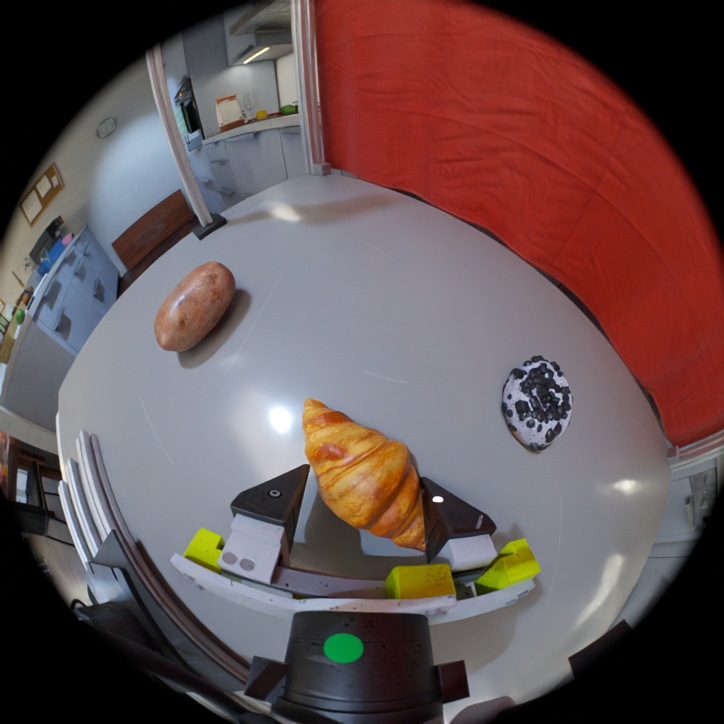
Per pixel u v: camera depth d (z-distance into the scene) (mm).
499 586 54
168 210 1511
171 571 100
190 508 136
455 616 51
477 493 148
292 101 748
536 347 204
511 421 157
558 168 128
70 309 479
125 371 191
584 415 168
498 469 155
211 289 178
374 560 128
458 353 200
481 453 162
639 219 79
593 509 121
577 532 114
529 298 234
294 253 259
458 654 68
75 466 107
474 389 185
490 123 145
